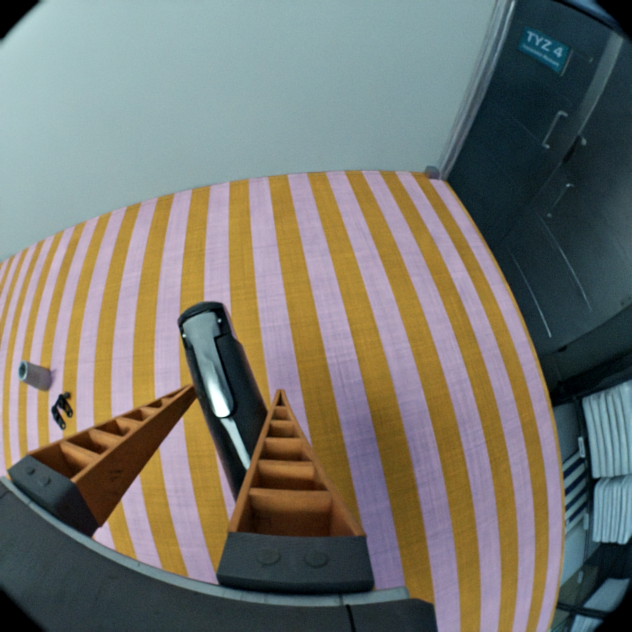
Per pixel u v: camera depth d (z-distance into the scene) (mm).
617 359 722
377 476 218
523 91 493
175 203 344
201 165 326
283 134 313
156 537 170
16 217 239
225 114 265
